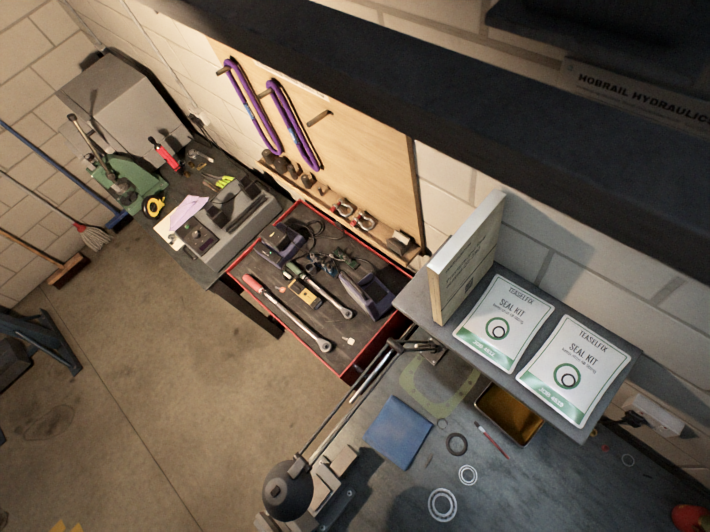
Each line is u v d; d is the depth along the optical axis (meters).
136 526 2.224
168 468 2.340
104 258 3.211
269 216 1.903
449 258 0.720
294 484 0.980
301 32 0.398
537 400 0.857
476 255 0.842
